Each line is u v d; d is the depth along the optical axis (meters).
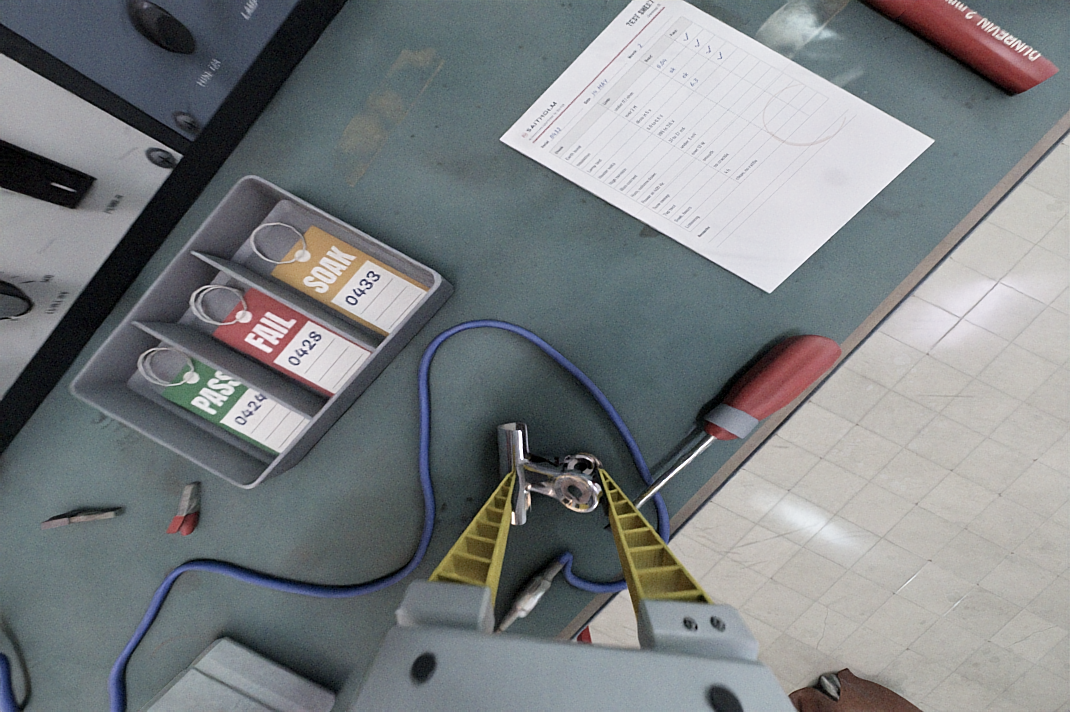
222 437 0.185
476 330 0.182
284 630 0.197
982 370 0.981
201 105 0.156
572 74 0.171
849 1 0.165
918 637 1.031
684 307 0.176
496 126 0.176
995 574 1.010
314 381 0.179
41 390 0.191
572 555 0.182
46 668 0.206
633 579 0.098
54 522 0.187
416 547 0.191
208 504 0.195
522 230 0.178
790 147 0.168
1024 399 0.980
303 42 0.173
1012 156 0.165
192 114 0.156
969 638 1.024
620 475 0.183
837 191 0.168
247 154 0.183
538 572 0.183
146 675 0.203
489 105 0.176
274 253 0.181
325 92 0.179
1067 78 0.162
